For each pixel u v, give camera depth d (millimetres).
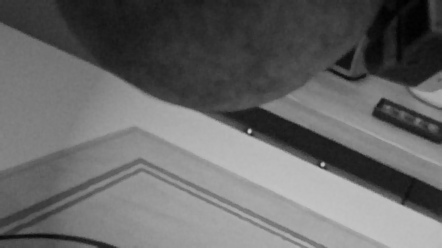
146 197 398
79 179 385
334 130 613
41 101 474
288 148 701
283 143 699
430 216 686
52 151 407
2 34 582
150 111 547
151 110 550
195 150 505
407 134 653
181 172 453
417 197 674
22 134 412
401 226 528
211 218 406
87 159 414
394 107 730
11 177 357
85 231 336
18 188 349
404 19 58
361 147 614
